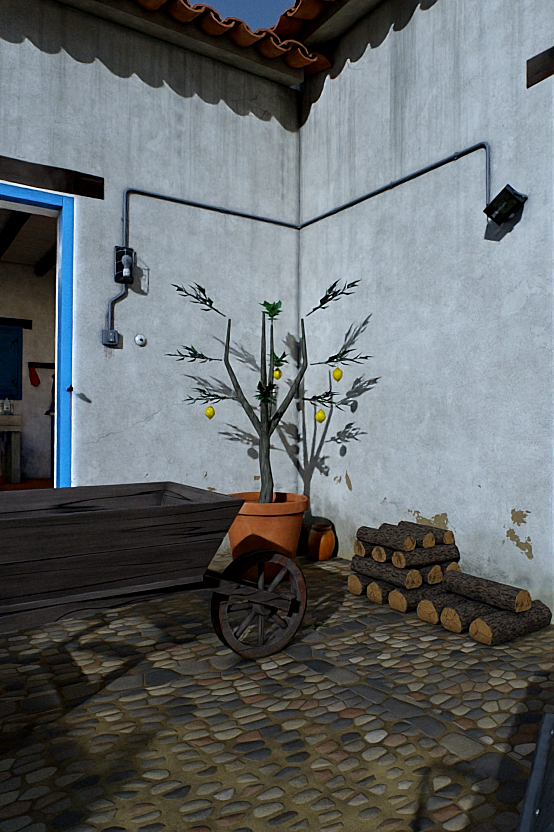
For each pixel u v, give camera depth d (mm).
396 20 3277
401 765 1459
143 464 3438
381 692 1850
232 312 3762
